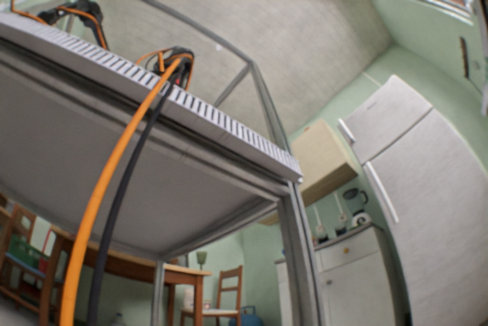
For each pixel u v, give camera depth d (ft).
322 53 5.414
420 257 1.366
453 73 2.172
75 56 0.563
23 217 2.931
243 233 8.079
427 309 0.857
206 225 1.978
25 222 2.920
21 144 0.979
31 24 0.393
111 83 0.702
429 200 1.562
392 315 1.556
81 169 1.251
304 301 0.794
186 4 4.230
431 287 0.998
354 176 4.771
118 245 2.670
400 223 1.849
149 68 5.752
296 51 5.448
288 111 7.322
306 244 1.070
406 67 3.948
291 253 1.041
